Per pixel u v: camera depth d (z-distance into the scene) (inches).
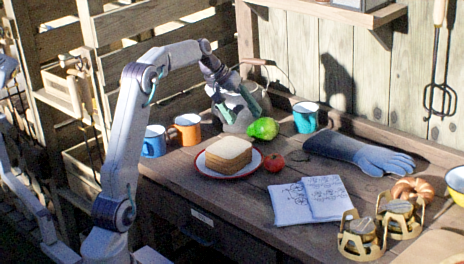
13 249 118.96
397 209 59.03
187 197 69.50
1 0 127.93
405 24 67.00
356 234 56.49
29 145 94.66
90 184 92.13
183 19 103.69
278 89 84.98
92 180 90.92
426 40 65.92
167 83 81.86
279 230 61.34
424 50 66.54
